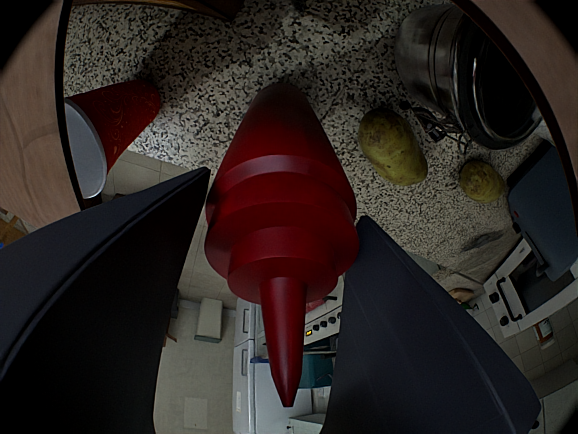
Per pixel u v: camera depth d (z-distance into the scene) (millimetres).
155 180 1199
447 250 387
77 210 51
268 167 54
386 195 263
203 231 1618
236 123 182
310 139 66
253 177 55
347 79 153
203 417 1768
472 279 561
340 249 60
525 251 360
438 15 64
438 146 203
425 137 196
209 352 2413
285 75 150
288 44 128
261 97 118
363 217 70
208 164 214
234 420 1473
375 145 162
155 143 184
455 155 211
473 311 778
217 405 1967
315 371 1228
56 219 54
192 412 1749
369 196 263
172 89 144
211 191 61
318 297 64
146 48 107
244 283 54
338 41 126
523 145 180
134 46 101
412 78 122
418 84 120
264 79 151
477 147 198
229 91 156
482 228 336
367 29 115
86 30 63
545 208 158
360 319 57
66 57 73
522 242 371
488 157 207
